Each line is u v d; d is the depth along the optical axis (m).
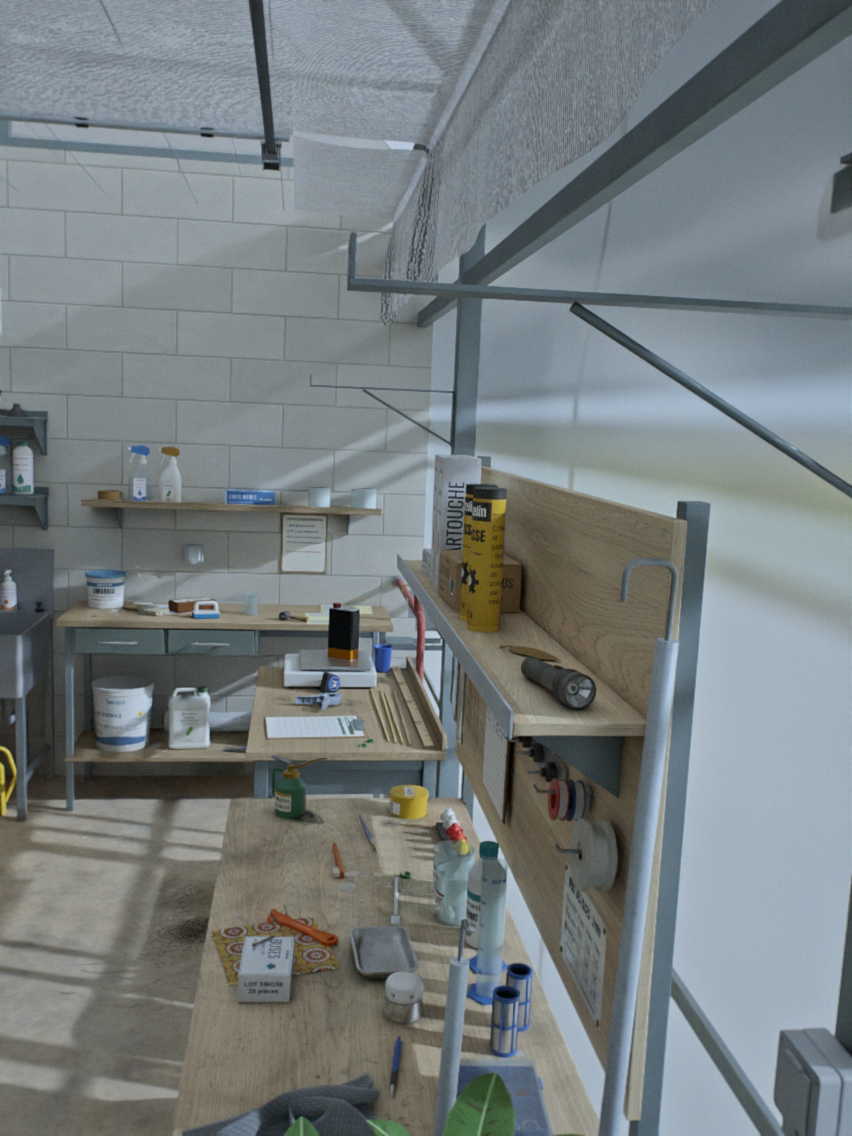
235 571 5.068
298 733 3.189
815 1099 0.967
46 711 4.992
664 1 1.317
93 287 4.788
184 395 4.912
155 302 4.833
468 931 1.089
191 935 3.611
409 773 3.150
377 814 2.497
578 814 1.409
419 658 4.203
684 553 1.150
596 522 1.431
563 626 1.593
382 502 5.108
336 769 3.086
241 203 4.815
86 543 4.958
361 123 3.301
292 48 2.685
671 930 1.229
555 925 1.598
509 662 1.466
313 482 5.051
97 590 4.772
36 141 4.733
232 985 1.724
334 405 5.008
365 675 3.744
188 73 2.893
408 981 1.645
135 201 4.755
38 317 4.778
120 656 5.059
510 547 1.999
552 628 1.660
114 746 4.721
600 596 1.404
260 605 5.054
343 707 3.514
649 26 1.378
